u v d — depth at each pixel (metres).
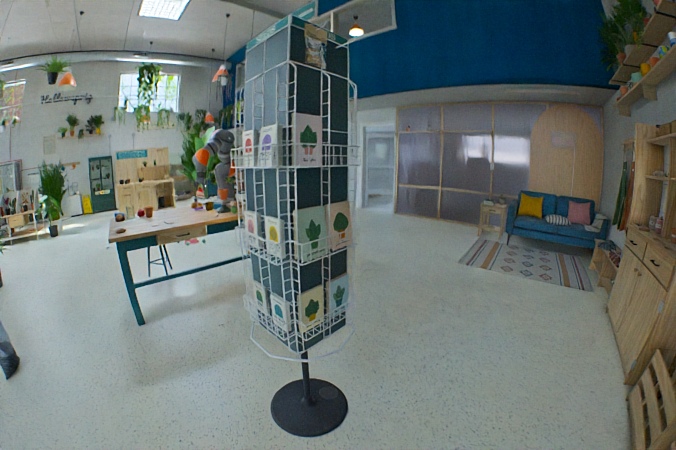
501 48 2.753
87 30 3.680
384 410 1.060
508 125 6.233
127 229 1.592
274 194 0.752
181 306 1.940
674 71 0.498
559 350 1.205
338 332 1.756
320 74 0.723
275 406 1.061
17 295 1.288
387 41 3.997
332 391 1.183
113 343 1.281
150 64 3.630
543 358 1.187
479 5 2.758
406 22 3.662
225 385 1.181
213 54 7.716
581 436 0.530
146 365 1.186
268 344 1.593
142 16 4.198
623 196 1.772
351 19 5.273
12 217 2.468
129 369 1.104
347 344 1.620
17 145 3.513
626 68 1.195
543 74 2.429
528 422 0.773
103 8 3.189
